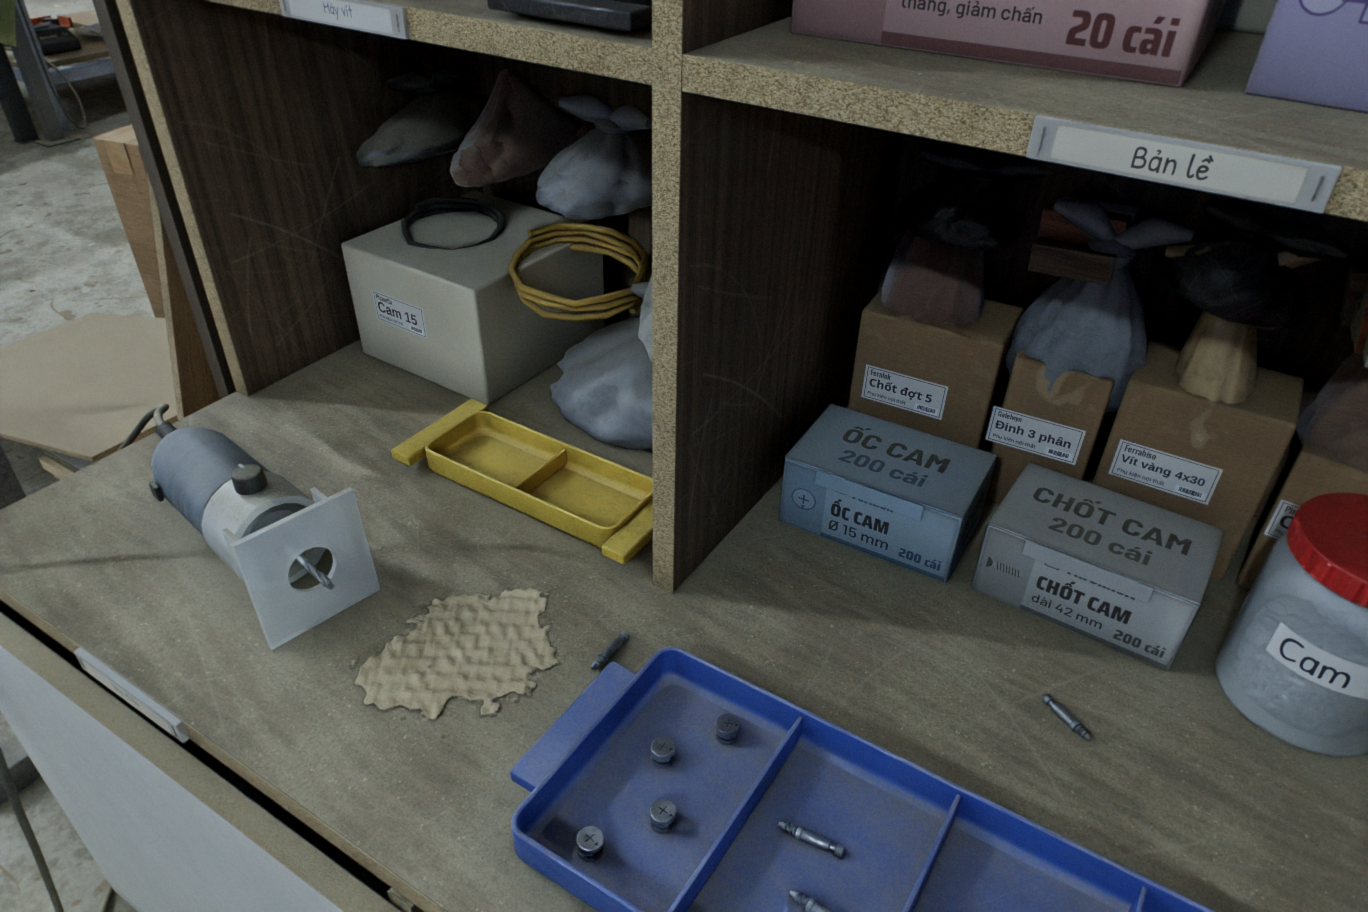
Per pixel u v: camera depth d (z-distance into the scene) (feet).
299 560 2.107
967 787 1.836
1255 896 1.665
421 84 2.858
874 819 1.757
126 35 2.407
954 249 2.357
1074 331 2.216
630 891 1.634
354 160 2.981
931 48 1.570
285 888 1.838
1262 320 2.015
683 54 1.539
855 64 1.503
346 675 2.036
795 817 1.757
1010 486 2.512
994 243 2.267
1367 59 1.296
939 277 2.378
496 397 2.930
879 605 2.240
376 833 1.733
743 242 1.957
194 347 3.298
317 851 1.783
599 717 1.835
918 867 1.680
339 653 2.086
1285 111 1.325
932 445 2.414
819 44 1.614
